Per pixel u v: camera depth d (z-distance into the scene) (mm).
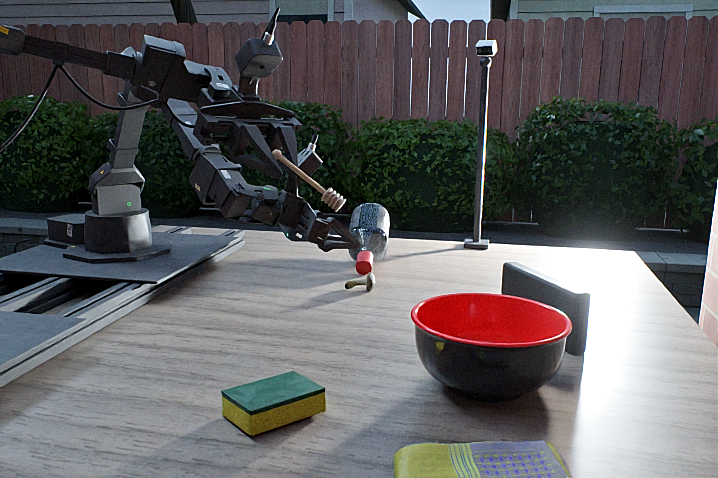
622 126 4668
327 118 5493
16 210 5681
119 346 959
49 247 1369
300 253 1536
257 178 5072
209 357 922
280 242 1649
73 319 935
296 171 811
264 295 1210
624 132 4446
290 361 911
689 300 3989
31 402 782
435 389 829
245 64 816
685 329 1055
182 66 871
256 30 5466
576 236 4771
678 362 922
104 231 1275
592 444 701
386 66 5306
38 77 5943
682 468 657
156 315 1095
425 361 798
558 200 4706
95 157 5342
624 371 889
